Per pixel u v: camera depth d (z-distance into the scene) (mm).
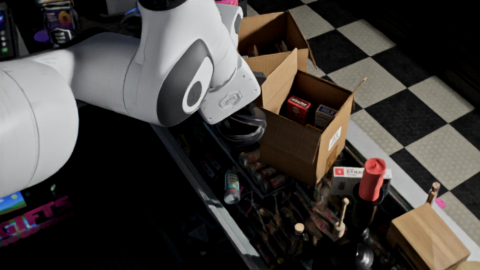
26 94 410
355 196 812
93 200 1895
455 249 933
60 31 1404
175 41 616
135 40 653
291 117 1168
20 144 396
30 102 410
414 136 2531
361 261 930
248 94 848
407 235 957
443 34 2666
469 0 2429
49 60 578
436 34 2711
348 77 2823
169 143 1223
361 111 2649
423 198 1107
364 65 2890
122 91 629
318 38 3055
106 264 2086
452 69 2708
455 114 2629
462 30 2540
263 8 3267
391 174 1153
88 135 1692
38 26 1553
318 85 1133
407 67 2878
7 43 1407
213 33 667
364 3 3126
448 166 2401
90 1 1635
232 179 1113
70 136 453
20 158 399
